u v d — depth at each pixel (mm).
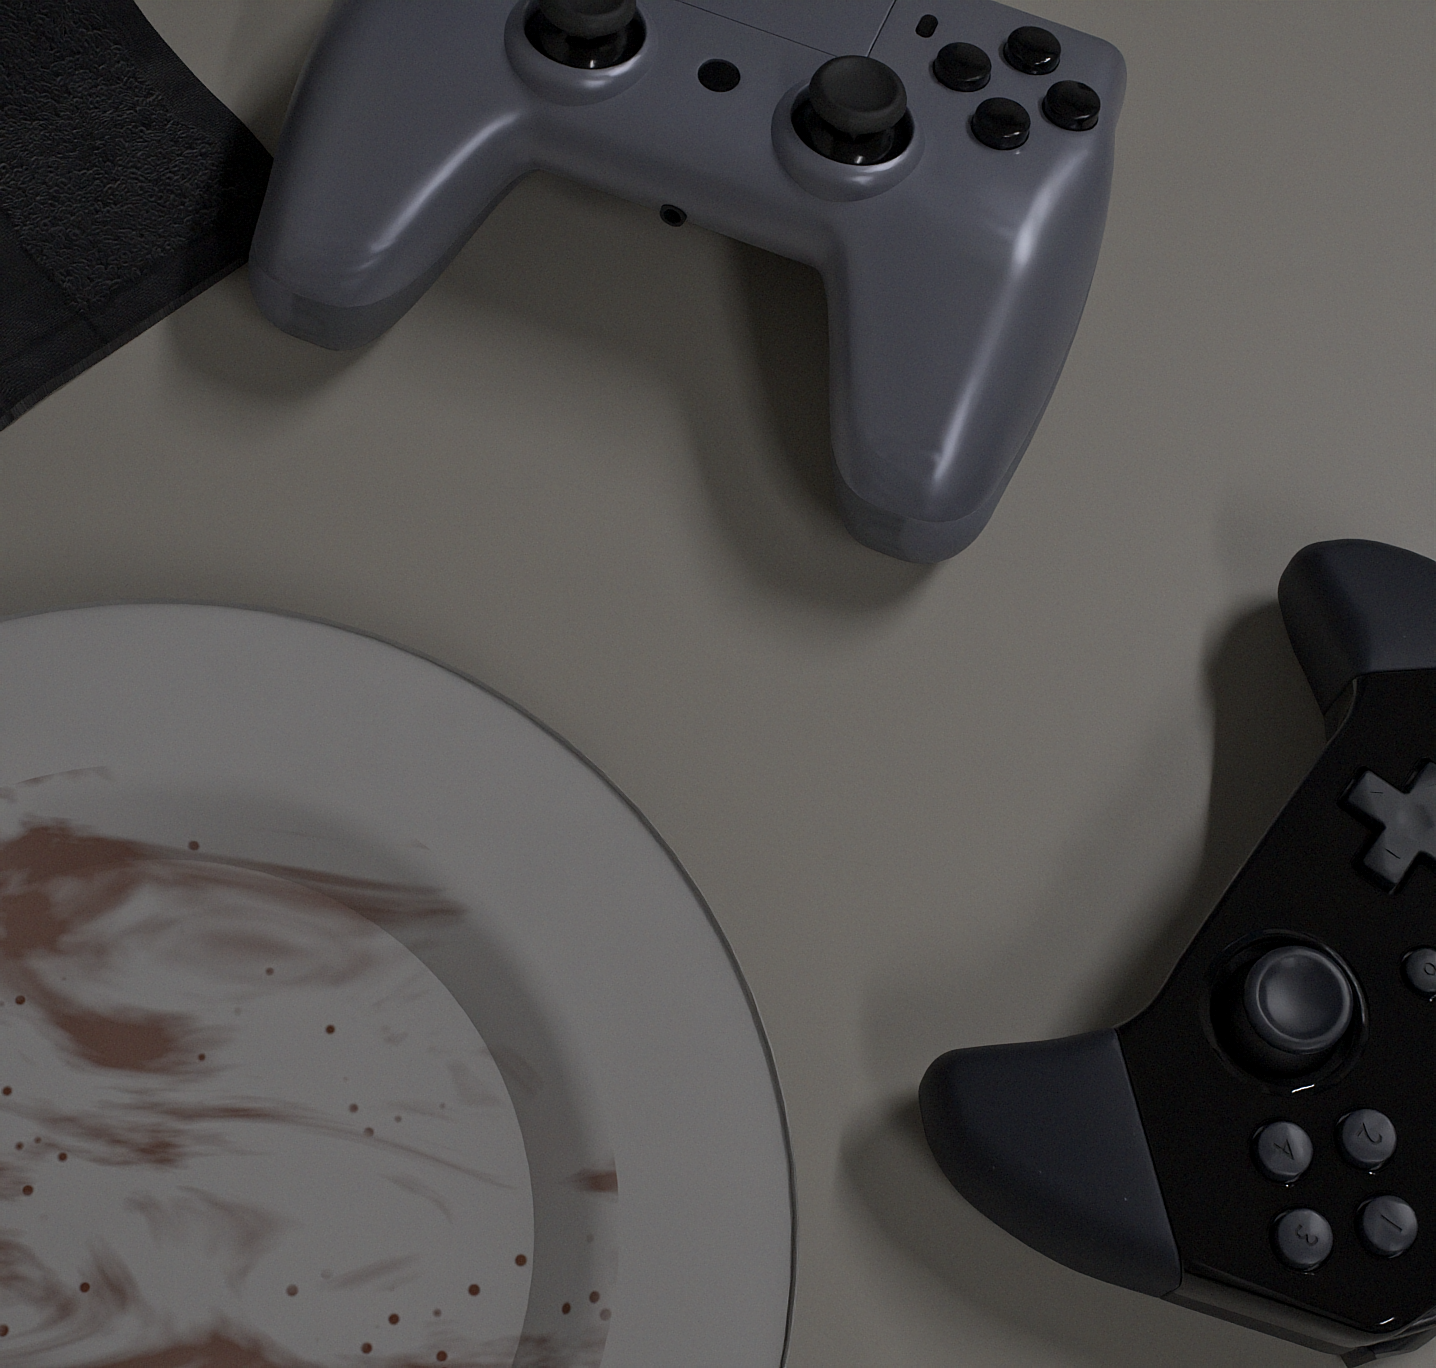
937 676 486
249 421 498
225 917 458
